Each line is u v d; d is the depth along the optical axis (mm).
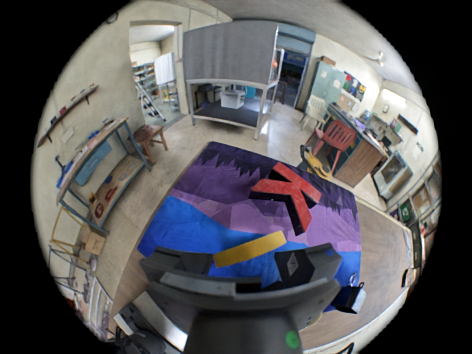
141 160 1187
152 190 1162
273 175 313
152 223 227
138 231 868
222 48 841
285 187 265
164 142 1452
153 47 1935
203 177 317
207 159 358
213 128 1976
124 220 895
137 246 188
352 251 195
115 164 1118
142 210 1005
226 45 803
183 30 784
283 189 261
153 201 1085
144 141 1075
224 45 804
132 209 989
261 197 277
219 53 906
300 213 227
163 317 99
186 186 296
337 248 208
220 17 989
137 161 1159
